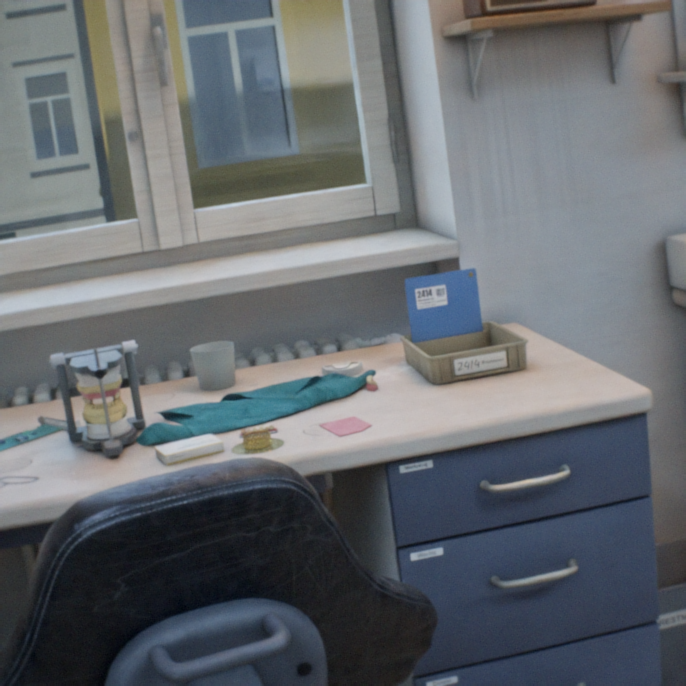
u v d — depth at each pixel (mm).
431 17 2316
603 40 2388
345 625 1208
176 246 2588
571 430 1823
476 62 2349
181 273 2454
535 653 1884
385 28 2621
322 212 2647
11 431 2086
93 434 1880
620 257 2480
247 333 2568
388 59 2635
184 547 1086
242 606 1110
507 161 2398
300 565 1149
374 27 2592
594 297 2485
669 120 2446
